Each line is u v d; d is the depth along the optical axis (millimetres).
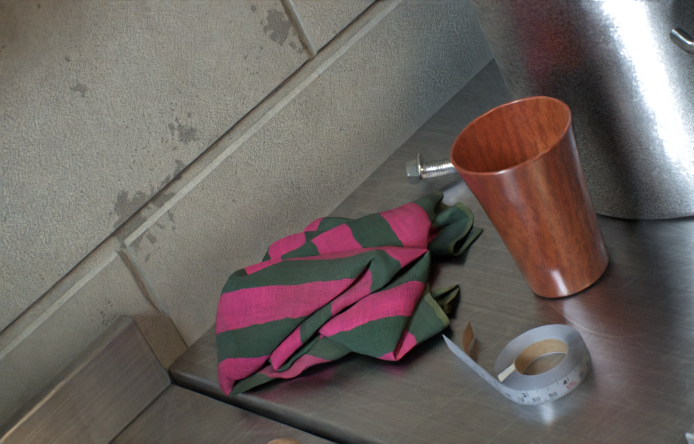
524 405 989
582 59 1019
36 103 1093
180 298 1189
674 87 1010
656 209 1069
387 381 1061
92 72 1117
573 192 1018
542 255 1034
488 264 1116
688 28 988
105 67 1123
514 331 1048
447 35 1318
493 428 984
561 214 1018
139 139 1149
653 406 943
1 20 1068
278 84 1219
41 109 1096
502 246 1126
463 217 1163
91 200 1131
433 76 1314
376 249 1102
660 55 999
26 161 1095
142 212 1162
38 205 1105
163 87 1155
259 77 1207
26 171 1096
